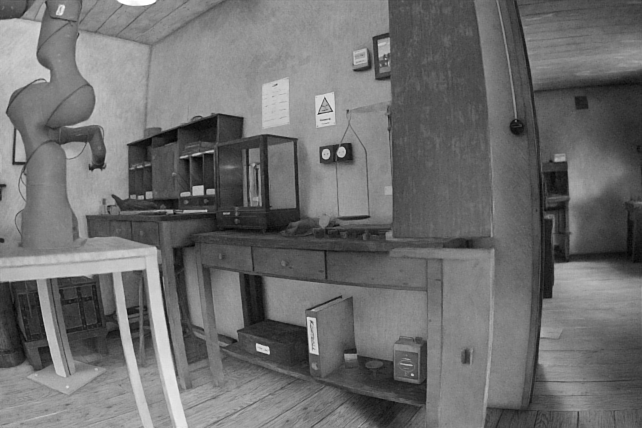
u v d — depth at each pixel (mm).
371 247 1287
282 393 1769
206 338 1816
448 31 950
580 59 3671
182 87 2644
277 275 1538
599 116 4648
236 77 2308
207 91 2468
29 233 608
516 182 1453
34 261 511
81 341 2161
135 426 1269
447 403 868
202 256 1801
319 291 1964
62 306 1809
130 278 2729
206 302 1806
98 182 2542
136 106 2862
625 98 4406
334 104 1909
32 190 618
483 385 821
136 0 1626
